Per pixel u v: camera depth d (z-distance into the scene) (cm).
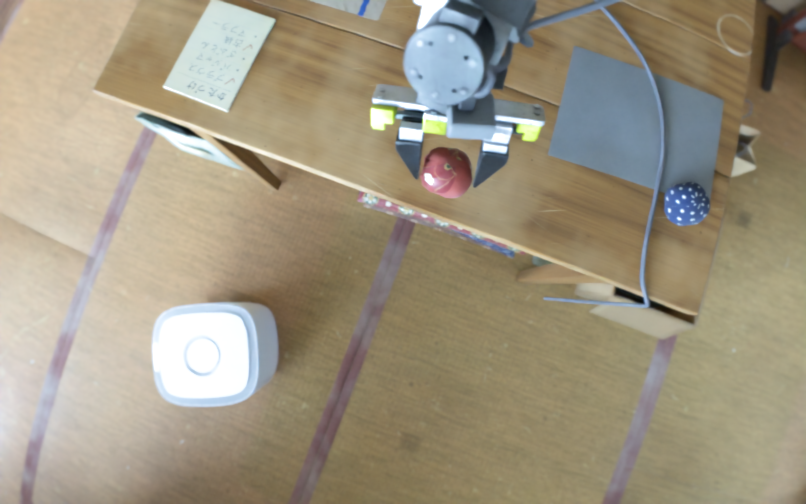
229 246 122.4
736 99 54.9
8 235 122.4
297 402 117.2
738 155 91.2
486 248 122.6
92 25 131.1
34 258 121.5
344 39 55.4
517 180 53.2
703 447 115.7
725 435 116.1
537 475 115.0
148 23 55.7
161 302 120.3
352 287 121.1
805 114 128.6
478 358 119.0
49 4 132.5
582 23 55.9
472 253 122.5
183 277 121.3
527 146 53.7
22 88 128.5
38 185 124.4
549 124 54.1
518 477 115.0
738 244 123.1
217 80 54.2
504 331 120.0
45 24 131.5
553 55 55.3
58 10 132.1
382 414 117.0
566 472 115.1
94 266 121.3
